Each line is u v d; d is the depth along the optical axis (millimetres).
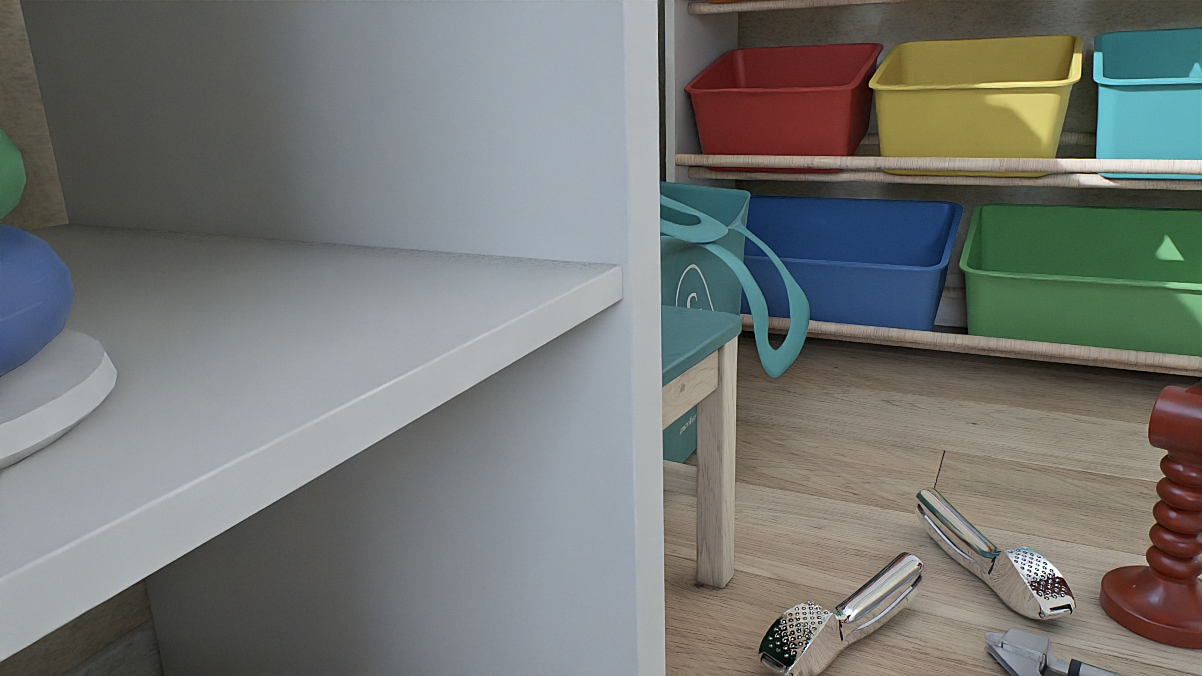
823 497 999
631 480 433
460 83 412
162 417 241
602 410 428
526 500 466
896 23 1502
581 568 462
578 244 408
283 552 566
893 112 1242
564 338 426
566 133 395
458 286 372
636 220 400
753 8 1330
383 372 270
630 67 377
